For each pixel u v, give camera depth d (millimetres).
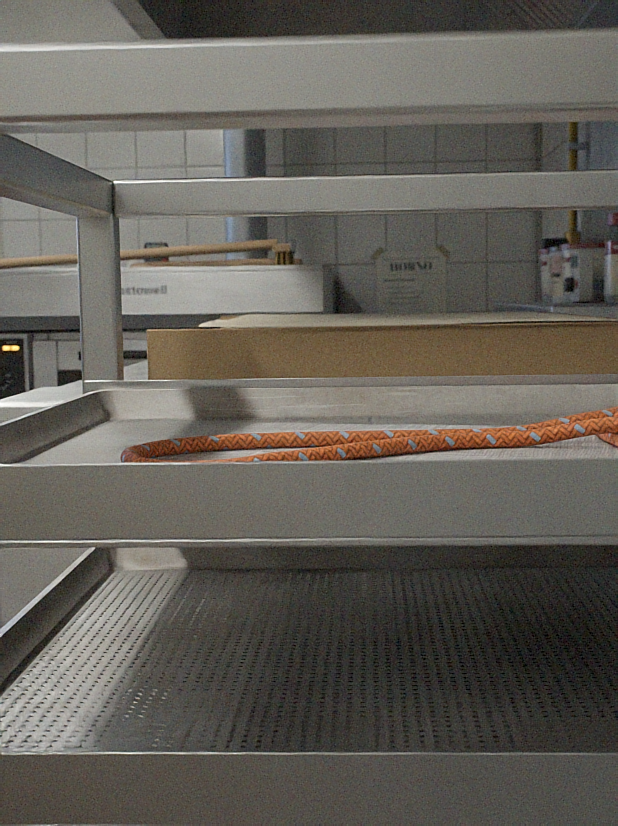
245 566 825
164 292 2891
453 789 423
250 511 417
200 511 418
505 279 3732
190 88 381
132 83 381
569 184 814
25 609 651
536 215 3711
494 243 3724
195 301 2890
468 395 816
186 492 418
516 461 412
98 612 716
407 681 579
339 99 379
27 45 382
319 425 747
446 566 818
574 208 820
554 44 374
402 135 3707
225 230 3521
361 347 1017
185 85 381
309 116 381
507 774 422
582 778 421
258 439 634
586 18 2299
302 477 416
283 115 381
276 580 789
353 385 831
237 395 824
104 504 420
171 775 427
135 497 419
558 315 1287
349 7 2890
